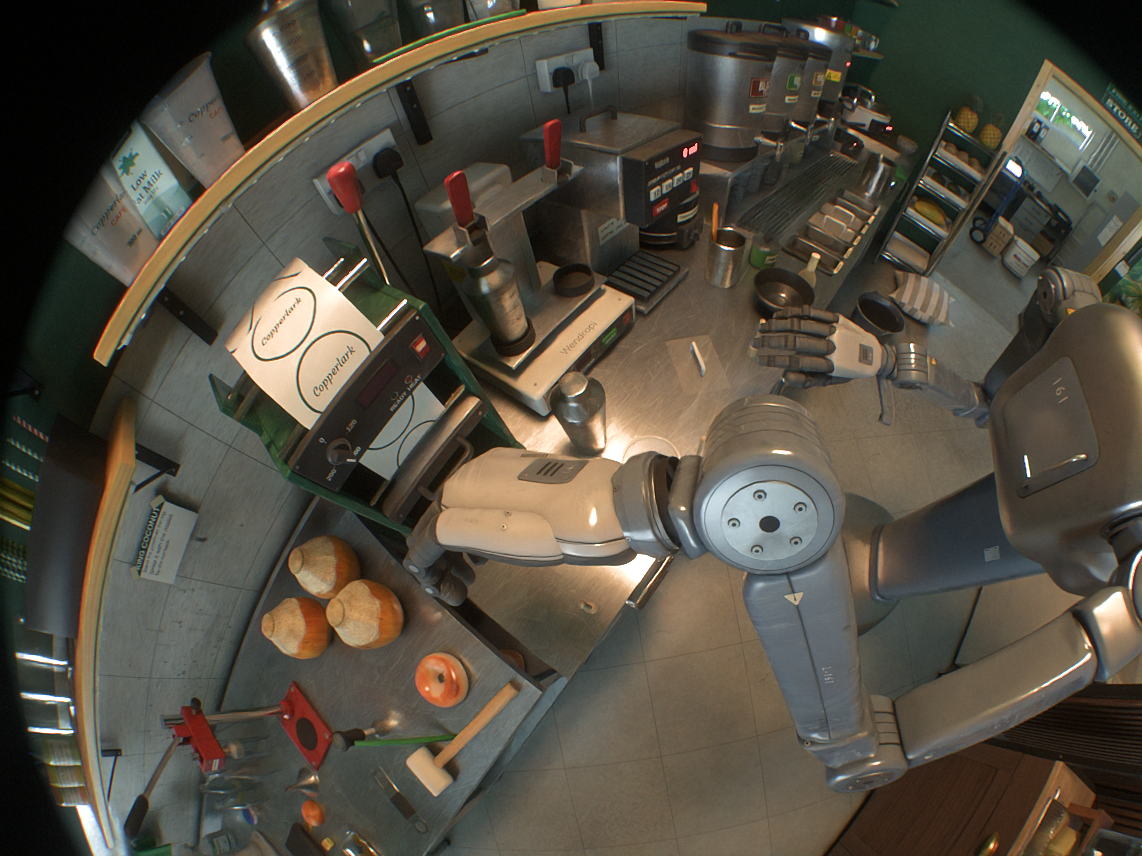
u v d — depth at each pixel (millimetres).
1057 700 262
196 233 110
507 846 1296
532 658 1318
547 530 220
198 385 312
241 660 581
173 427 293
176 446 312
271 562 636
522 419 747
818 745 338
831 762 363
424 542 237
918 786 1050
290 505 631
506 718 662
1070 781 498
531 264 640
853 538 1310
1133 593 196
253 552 574
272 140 110
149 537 294
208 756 312
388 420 399
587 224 629
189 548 402
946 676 366
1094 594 245
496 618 657
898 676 1447
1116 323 189
